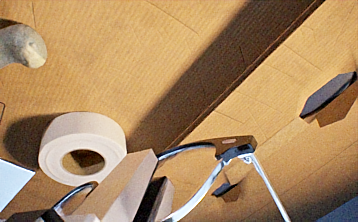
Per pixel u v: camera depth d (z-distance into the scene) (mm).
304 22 360
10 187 603
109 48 412
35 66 362
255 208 767
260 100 462
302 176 681
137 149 587
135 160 102
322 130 554
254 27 421
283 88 451
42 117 486
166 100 503
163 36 411
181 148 119
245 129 511
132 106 501
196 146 114
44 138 476
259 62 419
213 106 471
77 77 439
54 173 517
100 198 85
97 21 379
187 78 474
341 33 385
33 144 530
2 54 345
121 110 503
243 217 798
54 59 409
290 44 386
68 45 397
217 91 505
